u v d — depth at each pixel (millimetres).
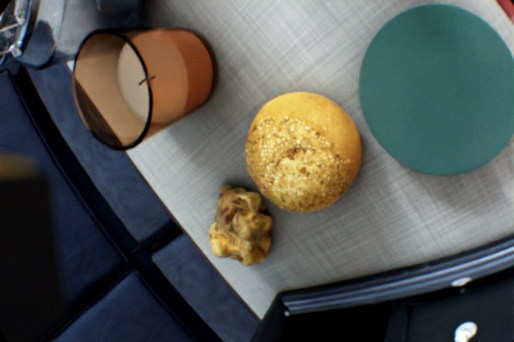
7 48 134
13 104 819
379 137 180
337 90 192
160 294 1013
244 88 219
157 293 1007
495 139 149
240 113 228
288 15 186
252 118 225
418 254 210
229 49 212
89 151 834
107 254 853
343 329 241
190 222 295
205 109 239
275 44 197
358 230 224
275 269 273
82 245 810
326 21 178
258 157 195
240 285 301
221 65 219
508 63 130
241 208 236
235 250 245
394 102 169
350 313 231
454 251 197
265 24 194
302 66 196
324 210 229
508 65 131
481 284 174
